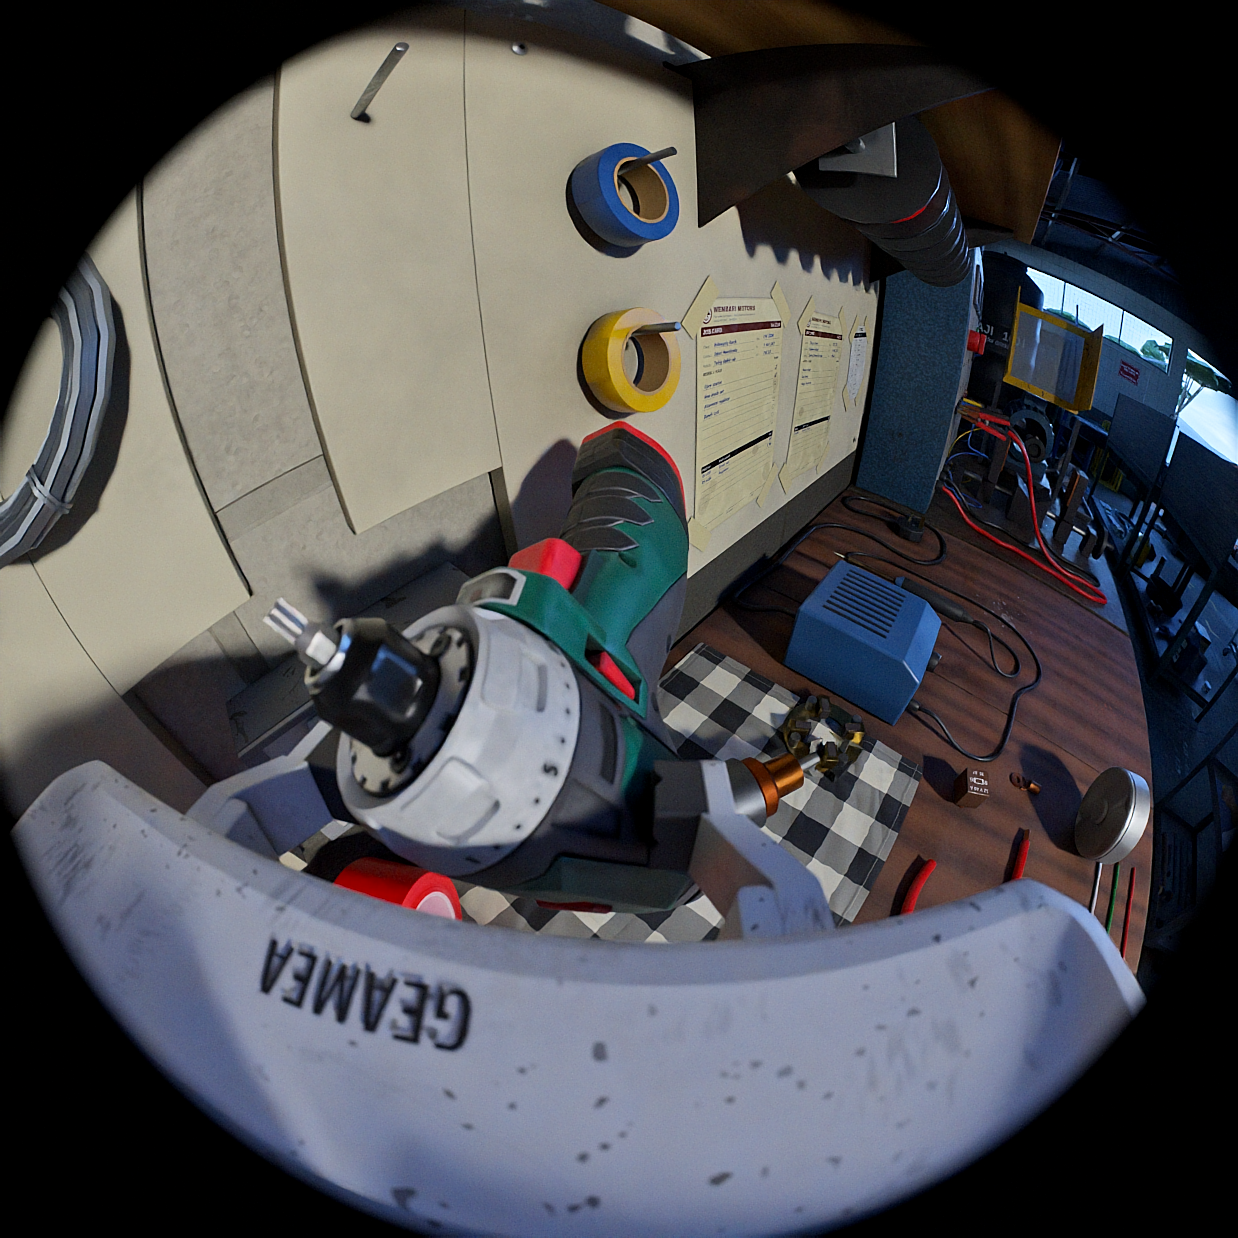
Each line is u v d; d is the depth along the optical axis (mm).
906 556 611
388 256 121
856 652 384
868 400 723
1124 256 1701
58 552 64
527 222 152
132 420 76
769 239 277
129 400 71
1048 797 296
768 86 119
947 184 139
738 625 517
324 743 82
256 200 74
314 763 75
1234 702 901
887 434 701
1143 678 1320
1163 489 1381
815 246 330
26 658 55
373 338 137
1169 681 1146
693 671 466
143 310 59
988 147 116
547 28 74
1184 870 457
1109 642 442
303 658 58
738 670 464
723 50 106
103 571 84
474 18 53
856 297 455
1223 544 685
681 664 474
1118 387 3219
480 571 261
